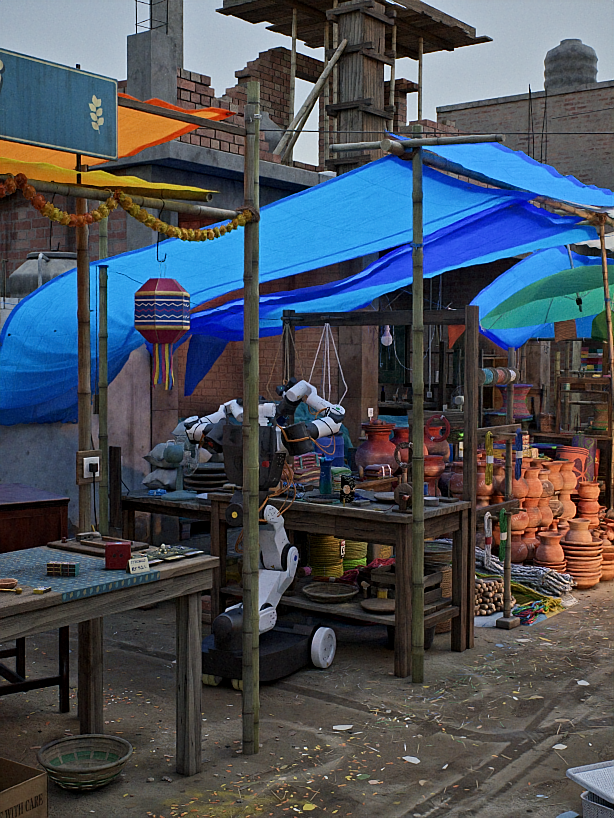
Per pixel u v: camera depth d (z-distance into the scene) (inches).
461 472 291.69
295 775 157.63
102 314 252.58
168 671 207.78
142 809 145.80
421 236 197.42
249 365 162.03
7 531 176.72
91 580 141.72
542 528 294.02
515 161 200.68
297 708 186.88
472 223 252.65
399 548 203.66
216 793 150.96
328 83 542.48
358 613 211.45
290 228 231.96
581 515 308.34
